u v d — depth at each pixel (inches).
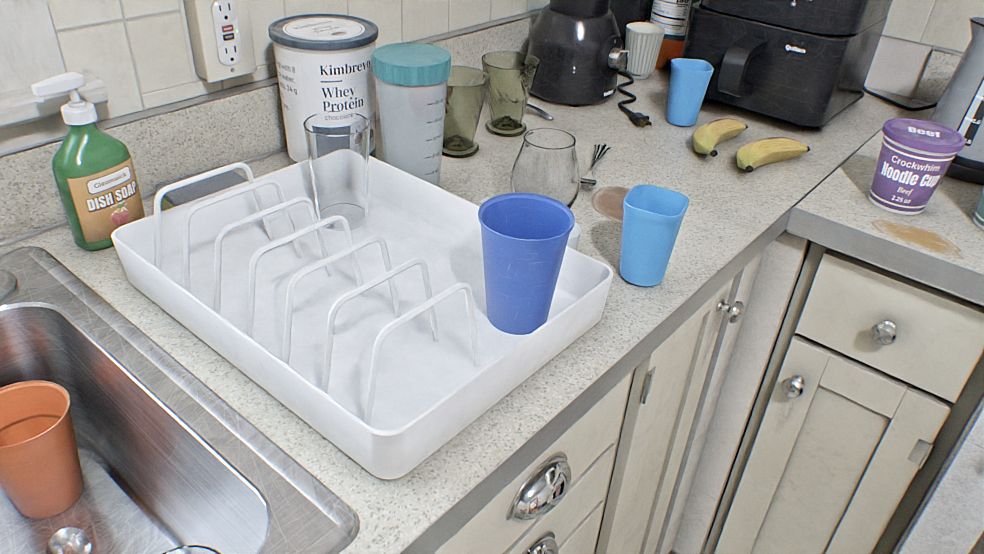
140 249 30.55
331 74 35.73
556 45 48.36
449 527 22.31
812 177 43.05
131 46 33.87
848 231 38.32
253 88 38.85
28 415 29.72
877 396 42.21
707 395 46.83
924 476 43.11
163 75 35.55
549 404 25.83
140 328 28.03
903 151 37.88
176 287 26.51
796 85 46.38
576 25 47.81
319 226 26.67
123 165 31.60
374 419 24.47
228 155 39.34
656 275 31.84
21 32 29.66
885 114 52.82
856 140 48.31
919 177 38.14
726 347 45.60
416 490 22.36
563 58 48.53
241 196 33.47
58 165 30.01
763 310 44.69
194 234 32.27
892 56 56.05
